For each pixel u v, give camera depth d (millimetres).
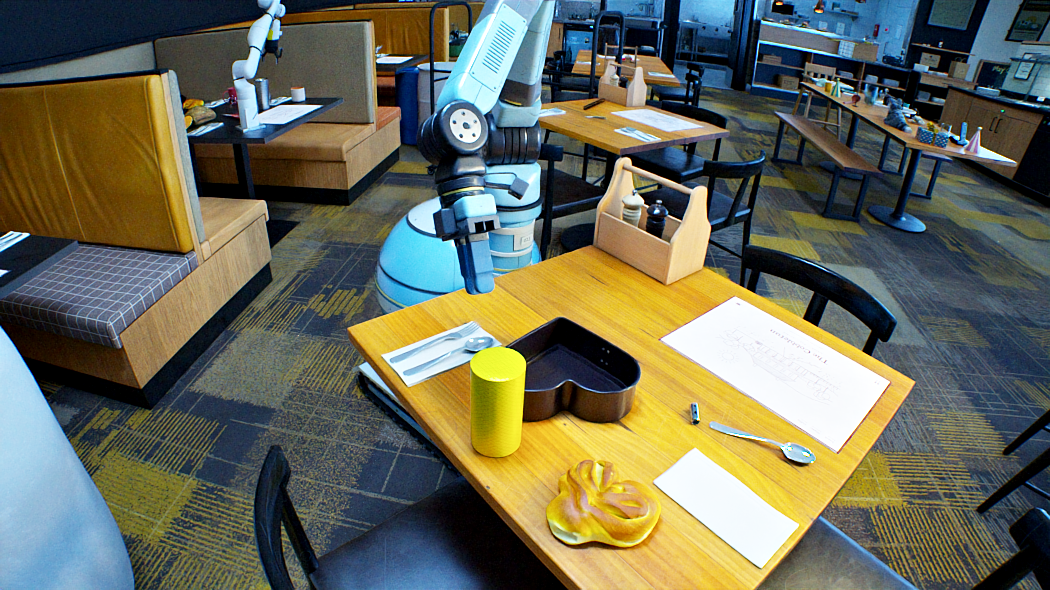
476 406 787
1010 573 690
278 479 794
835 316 2532
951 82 7101
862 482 1615
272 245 3048
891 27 9872
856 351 1059
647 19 8068
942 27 7103
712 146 5152
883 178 4731
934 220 3828
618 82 3217
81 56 2963
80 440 1682
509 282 1283
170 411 1864
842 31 11022
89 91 1702
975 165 5541
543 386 969
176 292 1959
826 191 4214
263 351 2214
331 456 1743
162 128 1754
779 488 757
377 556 948
